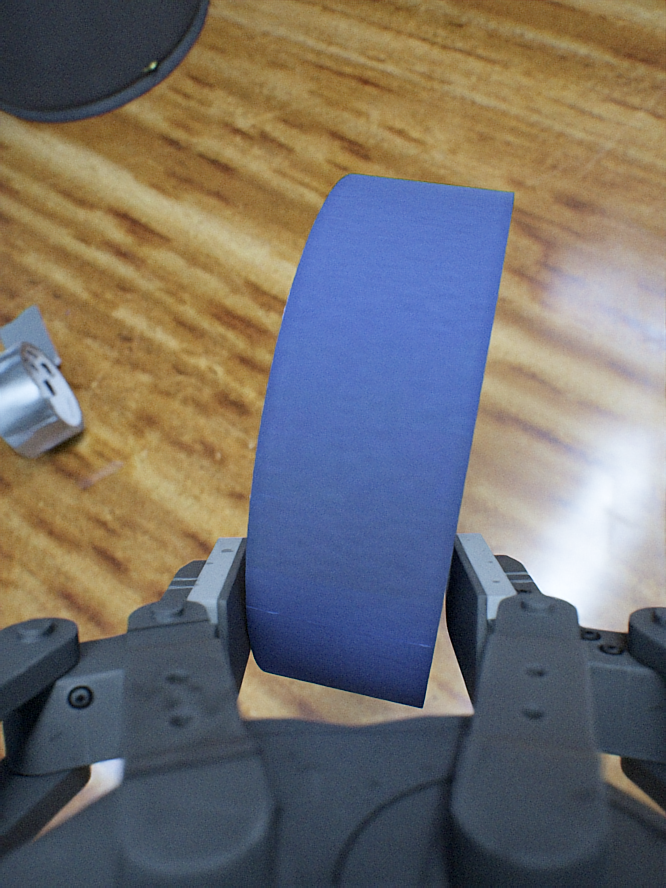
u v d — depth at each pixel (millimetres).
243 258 596
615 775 426
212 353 571
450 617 154
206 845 55
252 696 479
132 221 630
